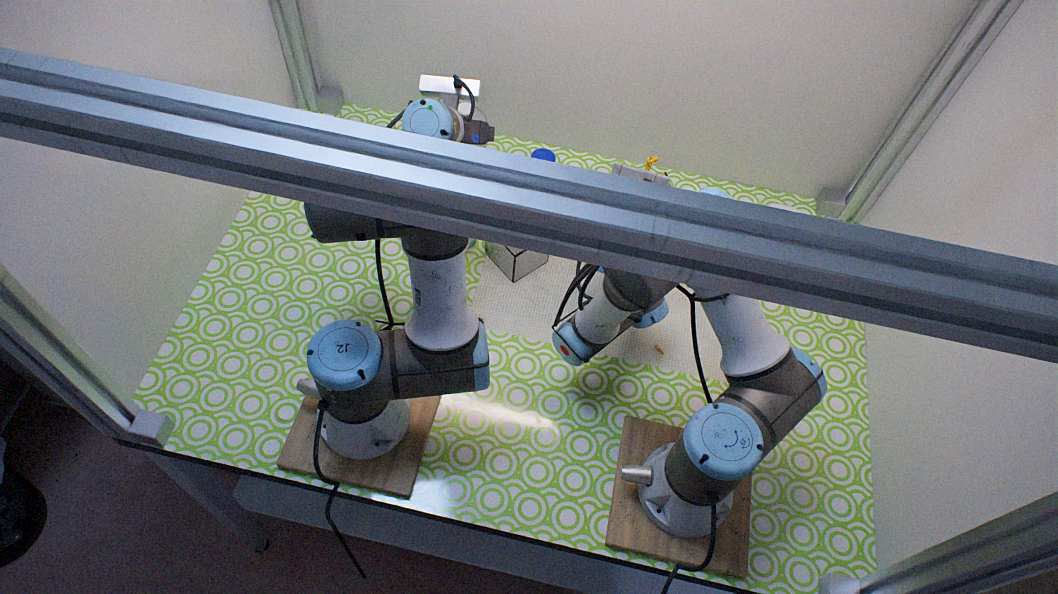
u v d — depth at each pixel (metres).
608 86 1.222
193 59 1.009
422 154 0.419
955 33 1.002
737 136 1.251
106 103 0.422
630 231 0.397
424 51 1.246
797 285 0.414
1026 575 0.692
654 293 0.790
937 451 0.889
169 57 0.956
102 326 0.939
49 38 0.753
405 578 1.589
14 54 0.439
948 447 0.867
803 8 1.034
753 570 0.963
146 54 0.909
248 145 0.412
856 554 0.984
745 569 0.949
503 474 1.012
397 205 0.427
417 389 0.881
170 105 0.431
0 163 0.726
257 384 1.063
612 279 0.811
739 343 0.870
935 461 0.889
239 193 1.221
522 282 1.190
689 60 1.145
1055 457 0.686
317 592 1.562
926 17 1.006
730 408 0.847
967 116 0.999
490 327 1.140
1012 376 0.776
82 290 0.886
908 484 0.940
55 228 0.819
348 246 1.208
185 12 0.969
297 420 1.021
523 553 1.411
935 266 0.404
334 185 0.432
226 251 1.187
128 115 0.418
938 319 0.407
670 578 0.927
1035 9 0.890
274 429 1.027
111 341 0.964
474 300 1.165
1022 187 0.834
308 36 1.262
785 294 0.413
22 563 1.558
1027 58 0.883
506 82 1.263
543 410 1.069
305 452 0.997
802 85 1.139
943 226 0.997
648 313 1.033
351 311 1.140
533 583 1.600
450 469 1.012
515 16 1.148
